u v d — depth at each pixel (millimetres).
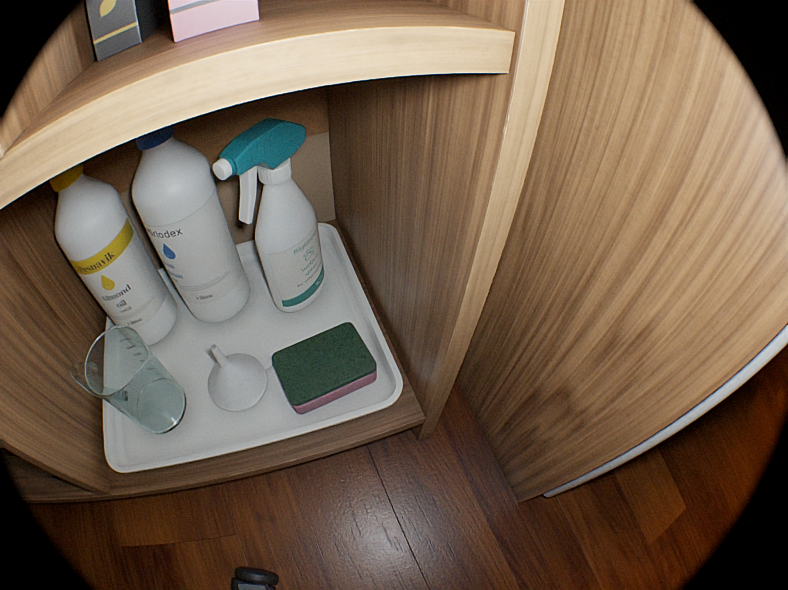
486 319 378
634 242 175
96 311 405
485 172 161
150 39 132
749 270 104
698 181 122
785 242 81
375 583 334
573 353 254
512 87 122
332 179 509
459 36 103
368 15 110
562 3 95
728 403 449
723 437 410
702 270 133
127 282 335
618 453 216
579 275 229
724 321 124
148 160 277
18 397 193
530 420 335
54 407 248
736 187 101
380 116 263
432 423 404
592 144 183
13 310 215
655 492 377
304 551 356
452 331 251
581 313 236
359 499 402
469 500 401
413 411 383
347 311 460
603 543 344
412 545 366
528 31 103
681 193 135
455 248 213
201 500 382
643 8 106
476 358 425
